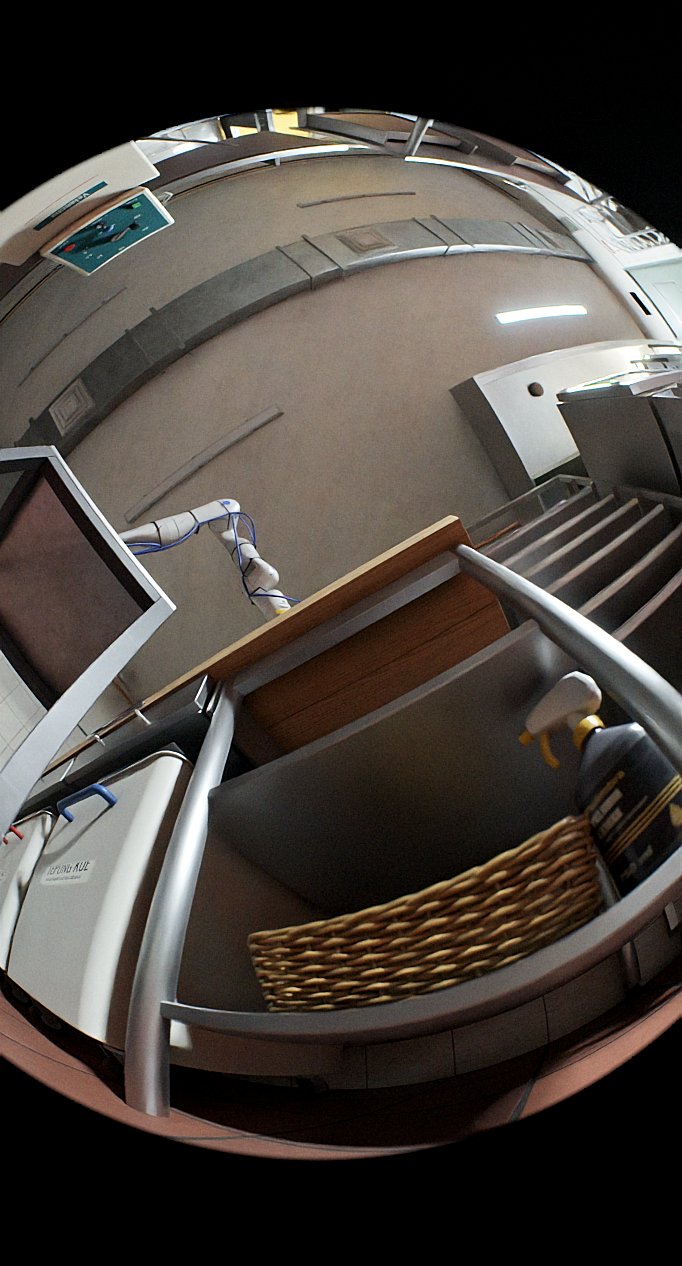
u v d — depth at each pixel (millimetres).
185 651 2768
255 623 2692
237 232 1447
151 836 440
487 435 1823
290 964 214
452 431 2201
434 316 1849
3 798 220
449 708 400
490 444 1867
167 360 1860
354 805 452
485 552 1161
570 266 1241
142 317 1785
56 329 1669
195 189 867
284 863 502
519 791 457
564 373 1696
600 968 275
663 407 493
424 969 170
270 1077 303
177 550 2494
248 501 2386
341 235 1356
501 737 418
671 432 530
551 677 390
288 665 681
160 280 1634
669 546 592
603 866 489
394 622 717
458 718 406
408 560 674
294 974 207
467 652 741
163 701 761
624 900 103
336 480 2342
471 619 716
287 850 489
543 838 202
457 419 2166
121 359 1742
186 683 762
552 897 163
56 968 204
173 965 225
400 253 1445
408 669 753
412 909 217
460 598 700
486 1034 289
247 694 771
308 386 2101
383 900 555
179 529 1074
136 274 1555
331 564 2546
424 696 394
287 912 566
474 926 182
